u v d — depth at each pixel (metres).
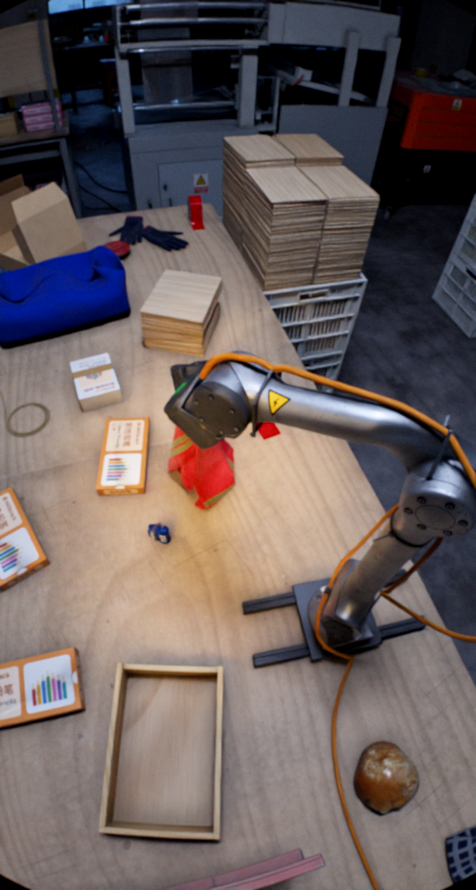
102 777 0.603
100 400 1.030
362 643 0.718
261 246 1.384
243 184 1.419
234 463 0.965
